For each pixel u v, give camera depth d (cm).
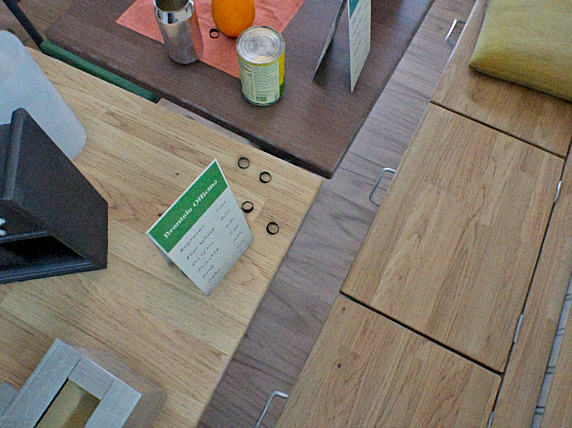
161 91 72.6
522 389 80.9
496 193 97.8
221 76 73.4
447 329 85.4
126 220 62.5
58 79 72.8
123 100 71.1
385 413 79.1
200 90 72.1
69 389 47.4
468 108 107.3
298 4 80.4
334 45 76.5
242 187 64.9
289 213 63.2
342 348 83.7
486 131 104.6
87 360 43.5
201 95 71.7
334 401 79.8
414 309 86.9
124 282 58.8
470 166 100.6
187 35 67.9
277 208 63.5
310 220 142.9
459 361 82.9
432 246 92.4
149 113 70.1
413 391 80.7
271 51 62.9
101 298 57.8
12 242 54.0
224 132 156.5
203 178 44.0
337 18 63.8
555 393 68.2
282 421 78.3
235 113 70.3
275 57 62.4
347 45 76.6
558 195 97.3
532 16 108.5
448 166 100.5
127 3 80.3
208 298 58.0
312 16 79.4
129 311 57.2
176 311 57.3
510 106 107.8
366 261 90.9
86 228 54.0
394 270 90.2
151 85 72.8
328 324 85.5
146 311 57.2
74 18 78.6
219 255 55.1
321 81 73.2
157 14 65.1
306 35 77.4
